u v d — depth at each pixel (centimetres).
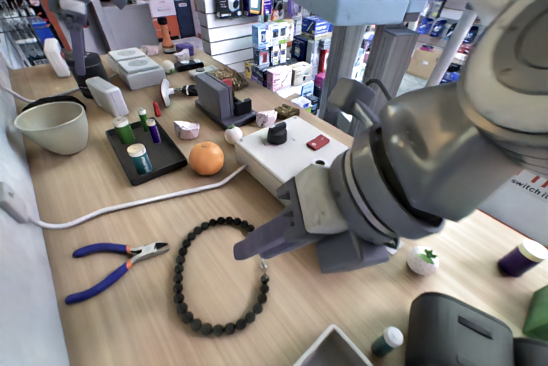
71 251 33.4
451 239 36.9
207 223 36.3
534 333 27.1
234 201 40.7
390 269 33.1
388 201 12.0
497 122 9.0
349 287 31.2
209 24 194.7
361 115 17.5
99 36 255.4
